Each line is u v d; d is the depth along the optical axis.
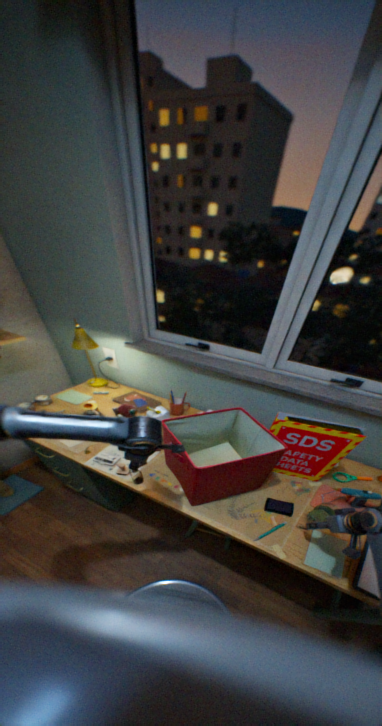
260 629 0.093
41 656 0.078
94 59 0.554
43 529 1.438
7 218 0.932
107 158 0.672
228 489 0.774
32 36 0.548
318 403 0.917
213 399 1.160
